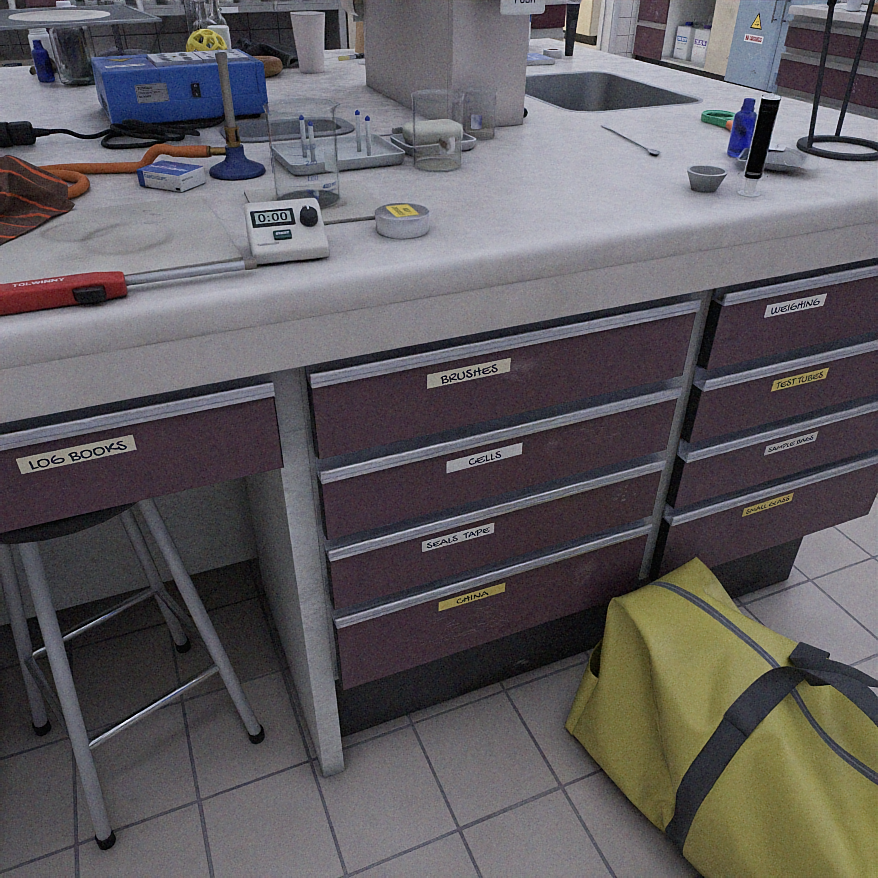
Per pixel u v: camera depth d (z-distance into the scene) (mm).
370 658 1124
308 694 1210
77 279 691
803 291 1067
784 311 1073
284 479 919
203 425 811
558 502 1102
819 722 1055
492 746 1330
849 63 2950
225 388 815
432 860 1169
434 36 1245
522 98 1282
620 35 7225
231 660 1481
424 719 1376
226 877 1147
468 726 1363
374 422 897
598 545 1188
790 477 1332
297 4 3476
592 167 1088
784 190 1001
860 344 1178
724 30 6243
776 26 5607
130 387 742
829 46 2995
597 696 1246
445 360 883
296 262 786
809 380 1180
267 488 1100
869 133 1267
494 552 1106
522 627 1231
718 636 1102
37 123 1300
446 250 816
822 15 2976
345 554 986
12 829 1206
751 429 1216
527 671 1459
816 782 964
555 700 1409
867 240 1036
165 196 967
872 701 953
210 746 1328
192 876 1148
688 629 1123
